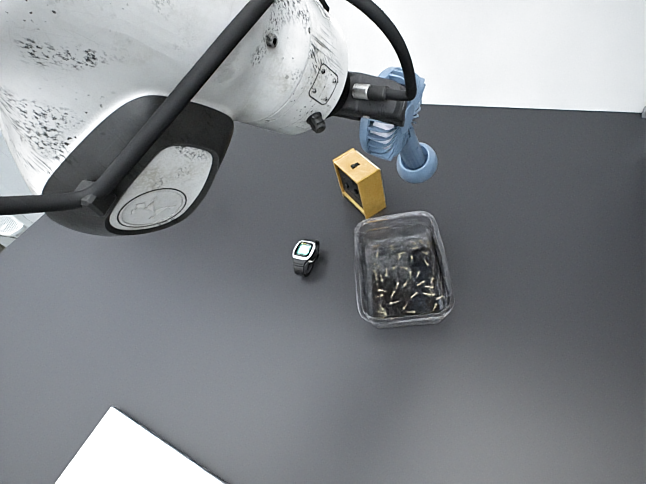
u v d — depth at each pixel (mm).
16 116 151
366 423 499
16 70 133
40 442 599
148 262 806
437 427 476
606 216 607
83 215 180
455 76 837
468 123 839
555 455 430
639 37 641
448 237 657
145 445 540
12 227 1325
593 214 616
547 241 605
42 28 118
